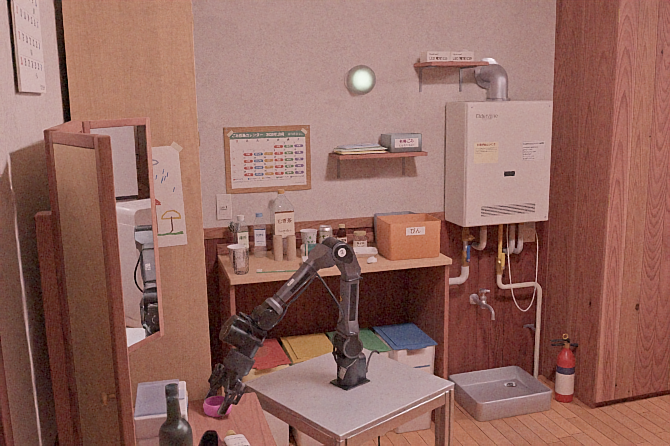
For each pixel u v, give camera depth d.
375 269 2.902
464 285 3.565
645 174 3.187
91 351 0.952
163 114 1.747
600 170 3.195
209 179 3.101
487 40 3.364
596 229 3.255
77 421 1.063
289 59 3.106
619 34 3.013
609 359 3.323
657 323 3.370
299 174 3.208
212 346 3.237
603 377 3.333
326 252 1.816
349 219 3.308
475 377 3.619
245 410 1.798
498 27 3.368
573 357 3.424
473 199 3.210
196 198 1.809
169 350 1.862
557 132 3.508
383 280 3.429
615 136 3.102
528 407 3.331
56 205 0.993
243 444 1.559
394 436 3.154
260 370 2.906
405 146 3.171
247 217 3.182
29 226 1.099
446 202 3.402
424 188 3.410
